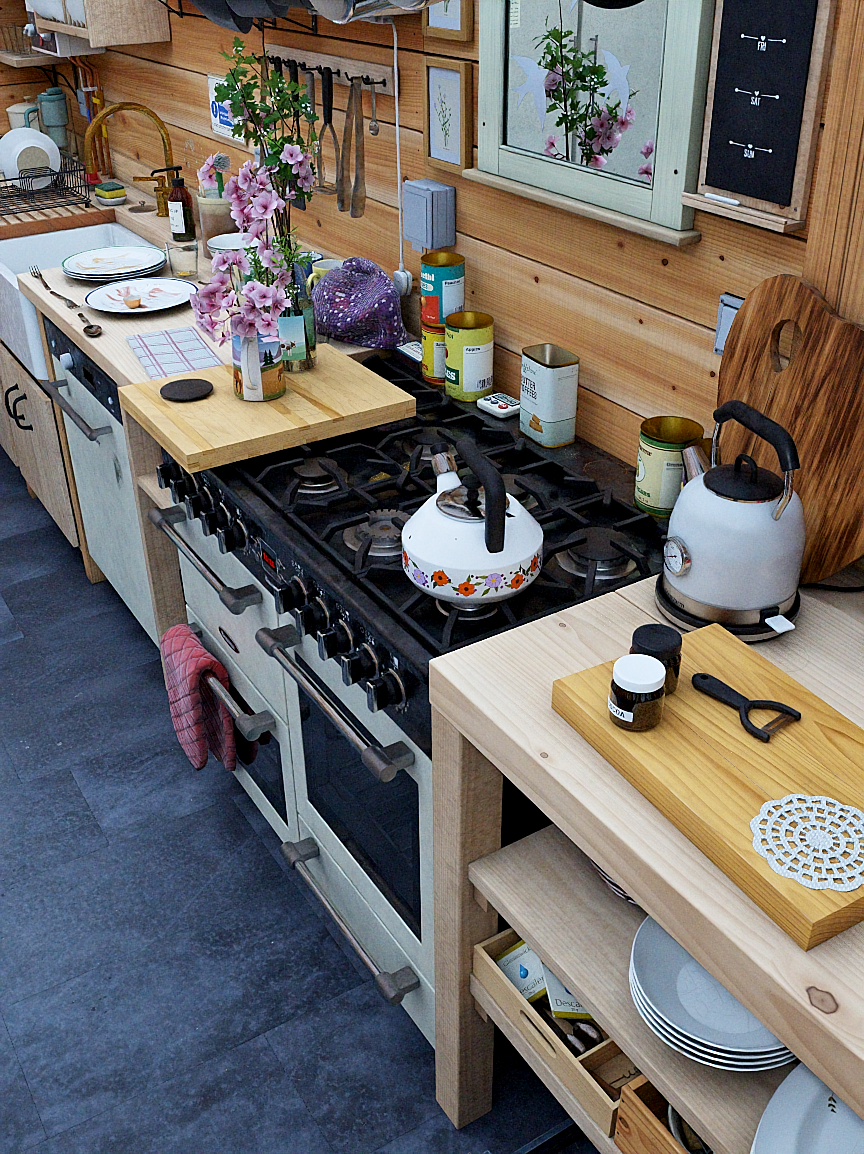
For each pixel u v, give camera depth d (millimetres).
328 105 2394
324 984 2089
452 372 2148
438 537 1482
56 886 2302
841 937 1019
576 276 1958
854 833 1076
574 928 1417
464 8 1952
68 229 3450
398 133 2216
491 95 1944
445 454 1594
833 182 1376
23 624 3141
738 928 1031
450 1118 1843
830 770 1158
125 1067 1938
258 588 1932
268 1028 2007
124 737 2714
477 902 1548
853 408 1410
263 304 1806
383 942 1909
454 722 1388
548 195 1864
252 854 2378
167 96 3315
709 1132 1179
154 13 3099
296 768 2042
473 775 1440
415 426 2119
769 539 1357
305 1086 1906
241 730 2050
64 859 2367
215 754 2403
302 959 2140
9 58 3876
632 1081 1349
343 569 1643
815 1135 1128
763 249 1571
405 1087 1903
